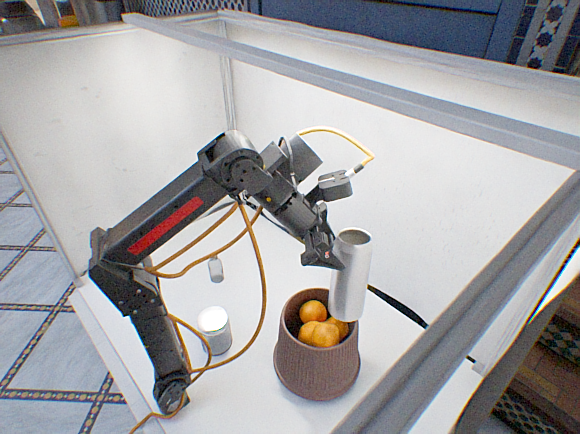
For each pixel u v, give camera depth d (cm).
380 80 74.3
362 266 60.6
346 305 64.3
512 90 58.2
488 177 66.6
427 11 78.0
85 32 80.7
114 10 166.1
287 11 107.3
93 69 87.9
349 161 92.1
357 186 92.6
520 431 147.9
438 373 17.1
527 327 20.4
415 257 88.7
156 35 94.0
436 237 81.3
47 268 220.6
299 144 51.9
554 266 61.0
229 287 104.4
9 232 247.4
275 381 82.4
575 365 149.4
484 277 21.9
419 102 40.3
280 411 77.3
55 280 212.9
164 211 49.0
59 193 95.2
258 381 82.4
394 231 89.7
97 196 103.1
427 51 65.1
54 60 82.2
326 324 71.9
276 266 110.9
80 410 154.9
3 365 171.4
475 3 70.1
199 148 117.3
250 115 114.5
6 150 80.2
